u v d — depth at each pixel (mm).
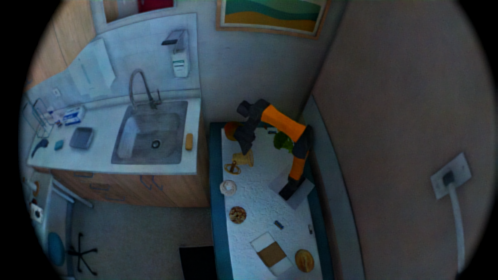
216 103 1215
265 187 1083
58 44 280
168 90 1031
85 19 402
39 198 521
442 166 334
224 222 932
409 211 453
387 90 571
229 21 745
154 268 1166
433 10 243
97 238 1117
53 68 332
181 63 816
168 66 889
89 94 784
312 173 1185
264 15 742
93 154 773
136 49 734
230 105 1253
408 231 436
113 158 795
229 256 830
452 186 259
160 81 959
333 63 925
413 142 463
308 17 763
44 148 643
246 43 877
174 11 638
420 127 429
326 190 1047
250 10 710
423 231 367
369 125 698
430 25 285
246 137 948
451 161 291
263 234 839
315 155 1216
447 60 268
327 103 1037
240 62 975
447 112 310
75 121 827
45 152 633
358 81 741
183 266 1087
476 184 191
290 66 1041
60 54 316
